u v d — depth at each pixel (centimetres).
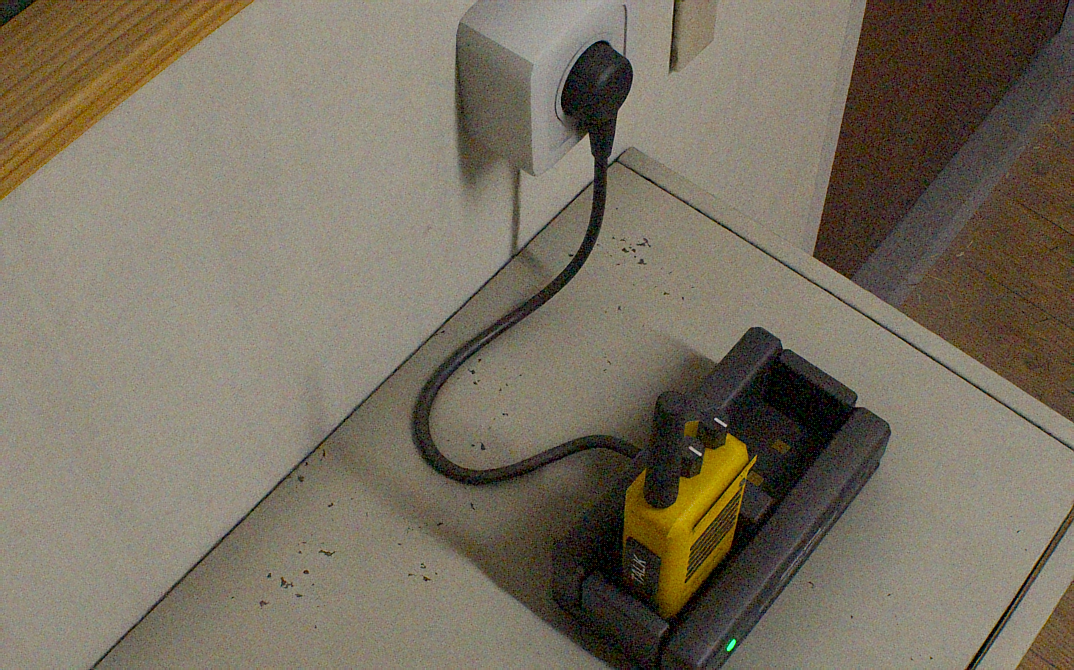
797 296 80.8
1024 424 75.9
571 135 70.3
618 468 74.8
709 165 101.0
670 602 65.3
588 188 85.4
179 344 61.2
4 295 50.3
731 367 71.6
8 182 45.8
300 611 70.5
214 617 70.3
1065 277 181.2
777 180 115.3
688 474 60.2
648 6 79.7
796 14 98.8
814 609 70.2
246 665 68.9
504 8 65.1
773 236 83.2
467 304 80.8
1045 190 189.5
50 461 57.9
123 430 61.1
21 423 55.0
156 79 50.9
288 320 67.4
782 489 72.4
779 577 67.0
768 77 101.0
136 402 60.8
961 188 189.3
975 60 173.2
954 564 71.4
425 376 78.2
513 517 73.3
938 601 70.3
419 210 71.8
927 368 78.0
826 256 164.1
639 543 62.0
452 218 75.0
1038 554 71.6
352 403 77.2
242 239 60.8
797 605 70.3
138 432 62.1
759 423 74.6
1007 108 197.6
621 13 67.6
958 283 180.8
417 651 69.3
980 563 71.4
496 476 73.9
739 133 102.4
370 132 64.3
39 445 56.7
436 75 66.1
